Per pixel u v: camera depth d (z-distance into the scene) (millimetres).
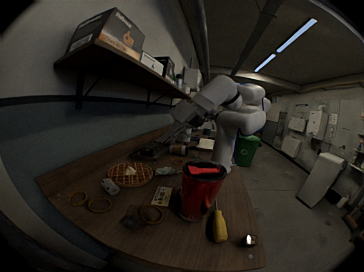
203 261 122
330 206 669
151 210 271
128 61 245
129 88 571
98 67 250
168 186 395
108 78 408
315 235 368
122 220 215
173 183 417
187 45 1375
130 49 262
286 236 560
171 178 450
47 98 190
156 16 469
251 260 104
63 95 242
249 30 968
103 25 129
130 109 633
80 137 349
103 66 249
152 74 384
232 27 1007
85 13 116
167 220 242
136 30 236
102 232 160
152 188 373
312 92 1869
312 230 464
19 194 89
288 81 2413
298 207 945
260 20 529
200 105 316
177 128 358
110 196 293
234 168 573
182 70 1446
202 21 716
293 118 2718
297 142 2431
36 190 156
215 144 515
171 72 672
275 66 1883
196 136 1241
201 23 758
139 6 287
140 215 239
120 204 270
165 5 458
